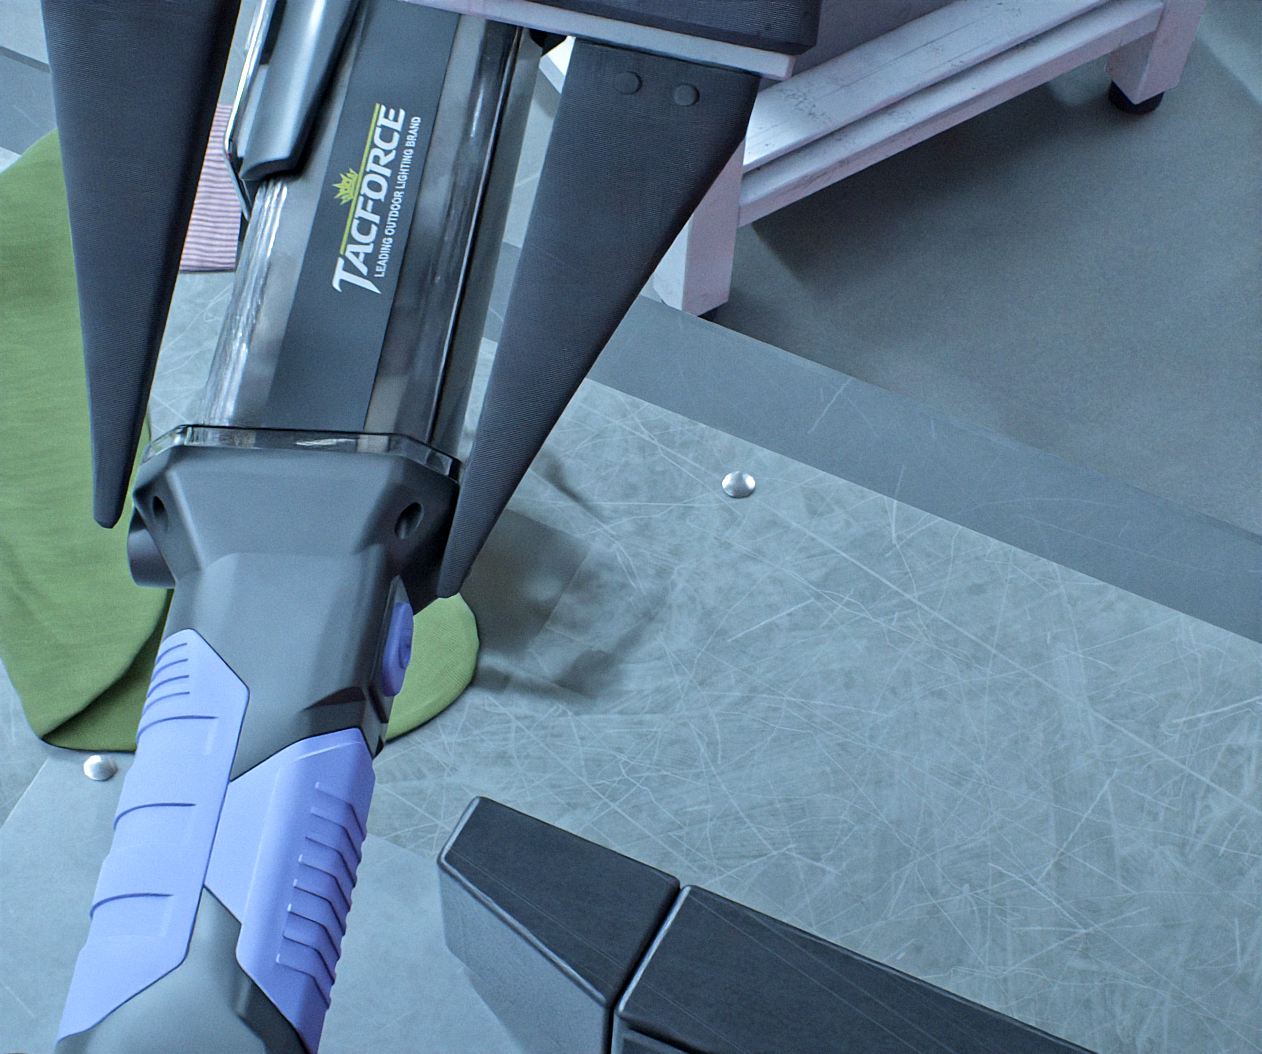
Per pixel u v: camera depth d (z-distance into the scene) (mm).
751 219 1752
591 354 606
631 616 981
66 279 1021
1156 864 950
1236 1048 926
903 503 1000
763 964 837
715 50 593
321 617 604
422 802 953
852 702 970
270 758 587
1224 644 982
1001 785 960
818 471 1004
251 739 590
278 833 577
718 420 1012
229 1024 557
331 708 596
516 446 611
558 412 610
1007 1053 828
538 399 608
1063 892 945
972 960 936
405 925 935
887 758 962
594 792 955
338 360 639
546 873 846
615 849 948
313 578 609
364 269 652
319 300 648
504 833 851
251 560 613
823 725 967
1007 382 1838
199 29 590
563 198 596
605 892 844
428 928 935
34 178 1029
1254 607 989
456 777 956
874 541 994
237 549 615
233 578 611
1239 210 1893
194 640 605
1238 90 1929
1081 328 1855
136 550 627
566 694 968
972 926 940
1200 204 1894
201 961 564
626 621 980
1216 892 947
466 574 620
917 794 958
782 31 581
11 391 1005
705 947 838
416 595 628
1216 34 1947
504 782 956
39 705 952
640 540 992
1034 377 1840
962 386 1837
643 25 592
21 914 934
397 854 945
